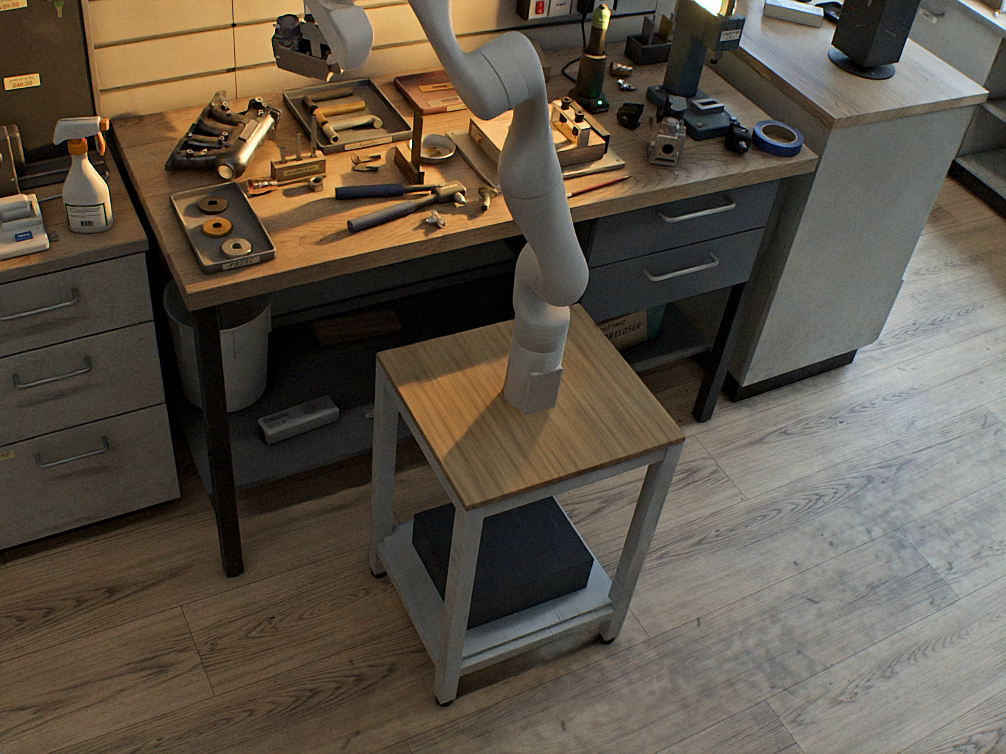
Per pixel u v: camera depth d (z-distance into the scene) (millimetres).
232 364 2346
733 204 2262
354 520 2533
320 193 1993
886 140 2461
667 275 2312
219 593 2343
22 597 2271
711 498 2700
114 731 2074
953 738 2252
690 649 2365
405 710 2186
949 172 4042
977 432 2984
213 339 1894
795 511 2696
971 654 2421
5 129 1861
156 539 2428
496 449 1836
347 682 2219
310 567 2422
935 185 2691
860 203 2581
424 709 2193
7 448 2073
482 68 1351
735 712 2258
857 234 2666
